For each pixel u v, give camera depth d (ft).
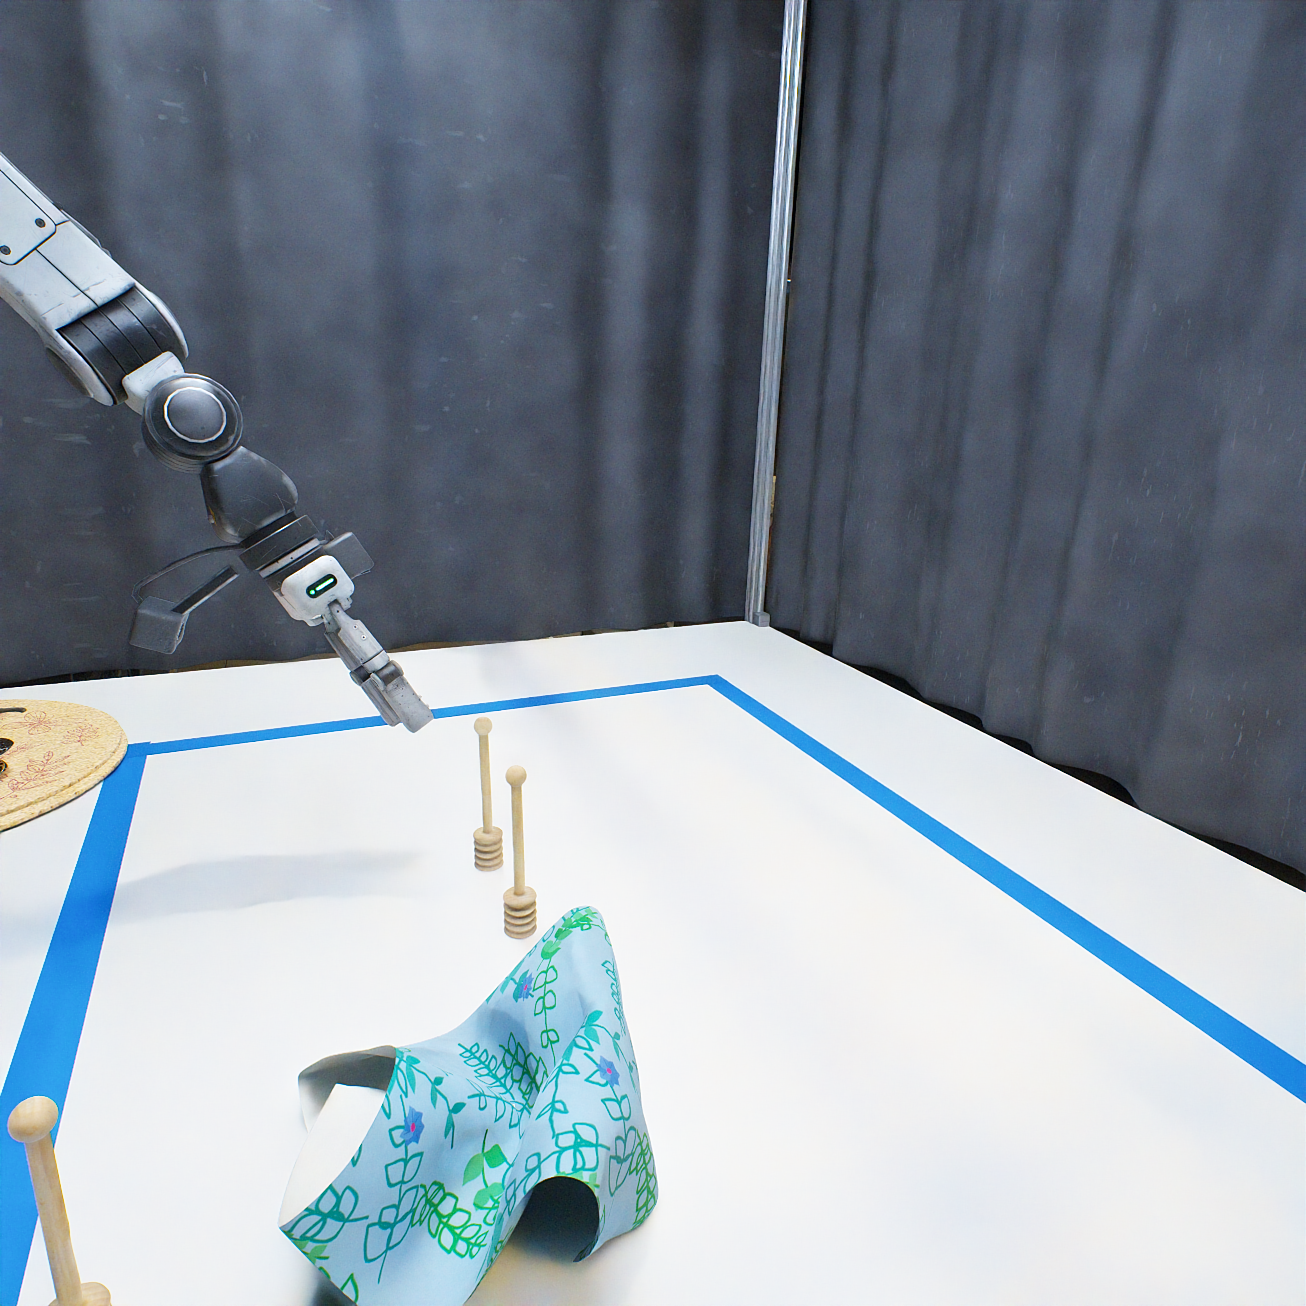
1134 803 2.764
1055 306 2.464
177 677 3.053
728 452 3.866
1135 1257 1.109
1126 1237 1.135
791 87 3.373
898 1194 1.184
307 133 2.855
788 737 2.724
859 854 2.051
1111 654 2.458
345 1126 1.083
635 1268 1.072
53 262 1.410
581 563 3.704
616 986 1.288
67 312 1.427
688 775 2.434
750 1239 1.114
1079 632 2.480
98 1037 1.408
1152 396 2.256
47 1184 0.861
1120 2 2.207
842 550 3.583
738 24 3.331
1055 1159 1.248
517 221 3.180
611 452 3.631
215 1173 1.178
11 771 2.241
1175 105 2.089
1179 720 2.210
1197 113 2.069
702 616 4.017
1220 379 2.087
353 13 2.803
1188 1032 1.510
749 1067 1.396
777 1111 1.313
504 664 3.322
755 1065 1.400
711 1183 1.190
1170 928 1.807
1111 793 2.761
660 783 2.378
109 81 2.603
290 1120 1.266
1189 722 2.191
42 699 2.809
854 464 3.343
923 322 3.024
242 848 1.979
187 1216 1.117
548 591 3.638
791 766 2.516
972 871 1.996
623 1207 1.072
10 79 2.537
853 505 3.366
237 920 1.720
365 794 2.255
